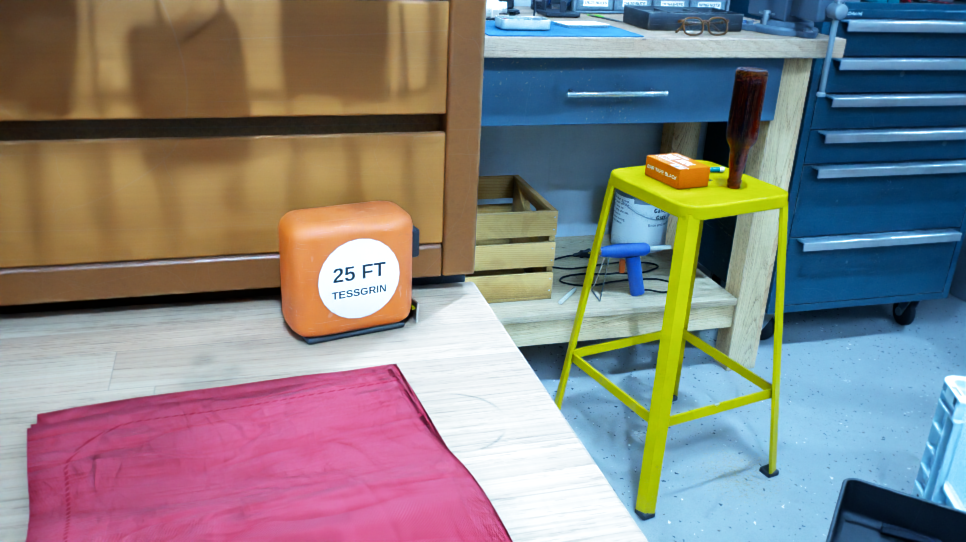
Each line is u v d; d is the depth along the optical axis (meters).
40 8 0.438
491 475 0.381
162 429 0.392
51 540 0.306
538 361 2.368
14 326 0.491
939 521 0.707
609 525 0.353
